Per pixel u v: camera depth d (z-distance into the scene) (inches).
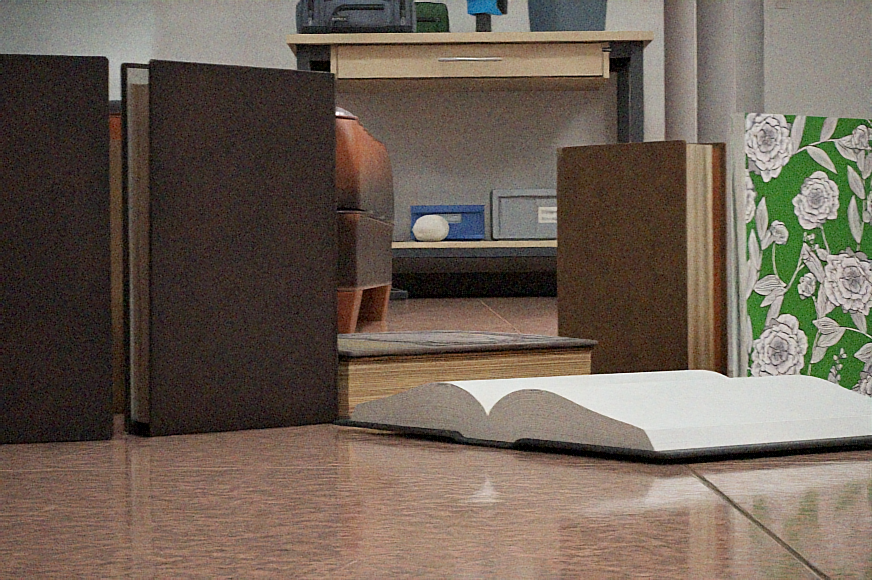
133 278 55.47
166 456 49.11
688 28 105.58
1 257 52.88
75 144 53.49
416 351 60.67
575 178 70.04
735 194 59.41
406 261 296.22
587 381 54.01
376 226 148.85
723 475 43.48
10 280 52.96
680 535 34.00
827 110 291.03
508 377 63.51
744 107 295.95
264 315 57.20
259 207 57.04
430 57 273.36
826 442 48.18
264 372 57.22
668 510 37.44
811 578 29.26
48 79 53.24
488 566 30.73
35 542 33.93
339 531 34.95
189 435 55.17
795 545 32.67
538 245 273.68
